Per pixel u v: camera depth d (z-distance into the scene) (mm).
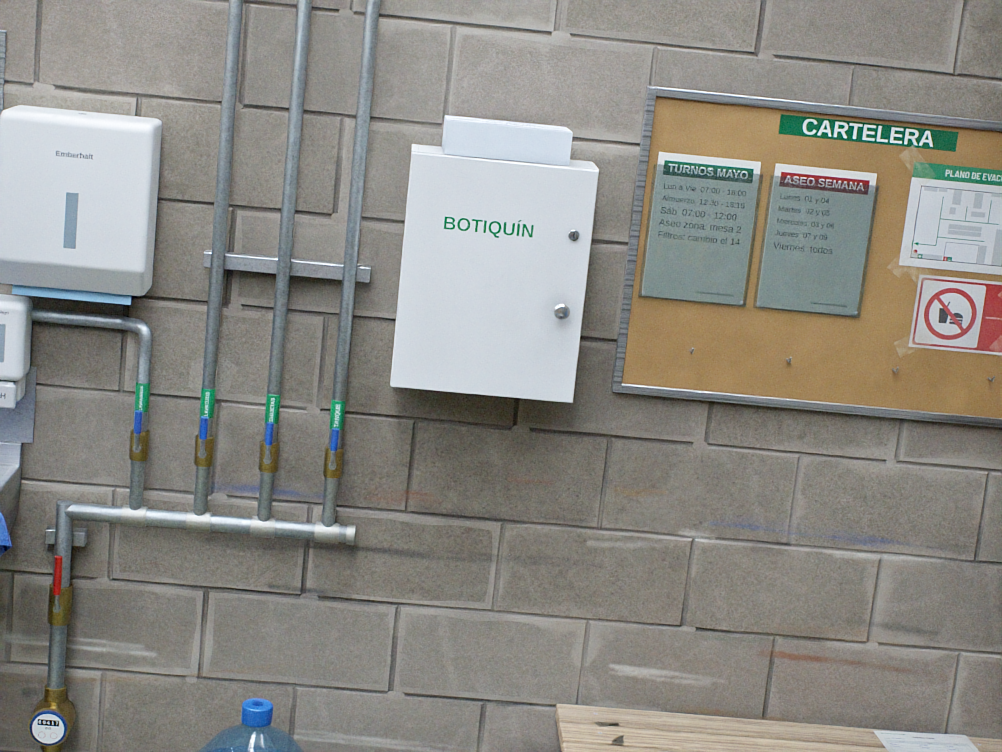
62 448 3800
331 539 3792
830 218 3744
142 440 3734
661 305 3774
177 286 3738
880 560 3931
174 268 3730
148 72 3644
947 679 3990
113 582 3868
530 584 3904
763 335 3796
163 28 3628
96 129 3534
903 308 3796
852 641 3968
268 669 3923
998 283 3792
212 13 3626
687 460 3861
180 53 3639
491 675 3945
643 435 3845
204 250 3725
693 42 3678
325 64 3655
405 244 3575
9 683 3902
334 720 3951
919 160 3732
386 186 3714
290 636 3908
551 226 3580
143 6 3617
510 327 3619
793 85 3702
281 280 3679
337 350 3719
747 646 3953
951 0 3681
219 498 3836
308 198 3711
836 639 3962
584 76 3682
